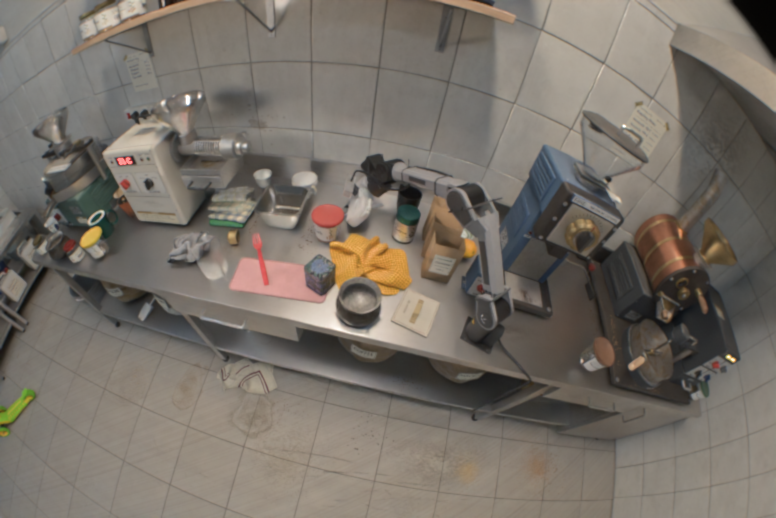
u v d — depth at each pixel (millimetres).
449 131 757
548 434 1436
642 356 660
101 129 869
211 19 498
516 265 819
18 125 720
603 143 571
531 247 737
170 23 487
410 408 1491
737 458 434
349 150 912
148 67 629
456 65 560
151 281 819
